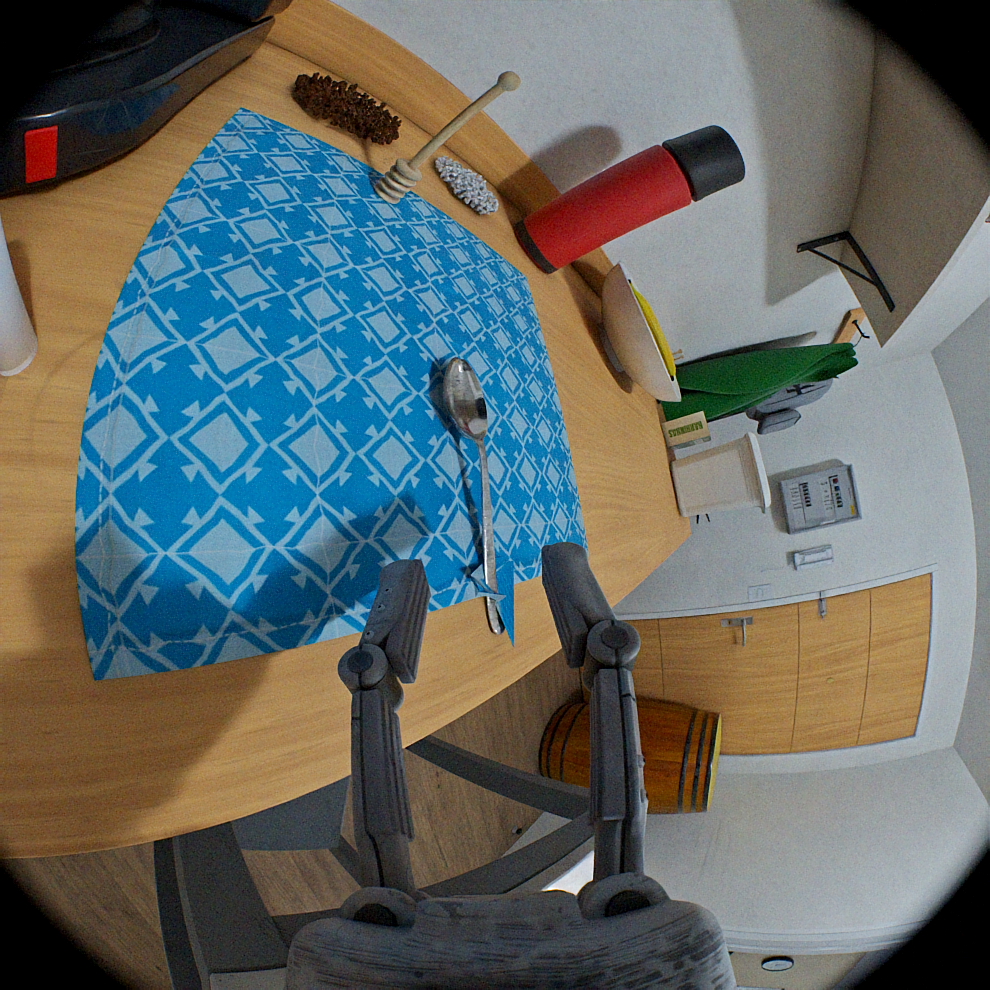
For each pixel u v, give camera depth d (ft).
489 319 0.698
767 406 3.162
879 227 0.635
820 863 1.285
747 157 0.741
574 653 0.237
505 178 0.986
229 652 0.229
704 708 4.583
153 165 0.165
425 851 2.751
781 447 4.028
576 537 0.781
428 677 0.392
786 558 3.953
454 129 0.379
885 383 2.706
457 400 0.540
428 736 1.763
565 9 0.295
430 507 0.459
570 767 4.240
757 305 1.900
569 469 0.830
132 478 0.189
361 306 0.428
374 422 0.414
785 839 2.018
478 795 3.642
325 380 0.367
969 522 1.673
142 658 0.166
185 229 0.222
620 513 1.088
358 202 0.450
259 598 0.265
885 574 2.764
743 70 0.346
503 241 0.907
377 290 0.457
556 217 0.901
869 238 0.764
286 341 0.330
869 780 1.930
